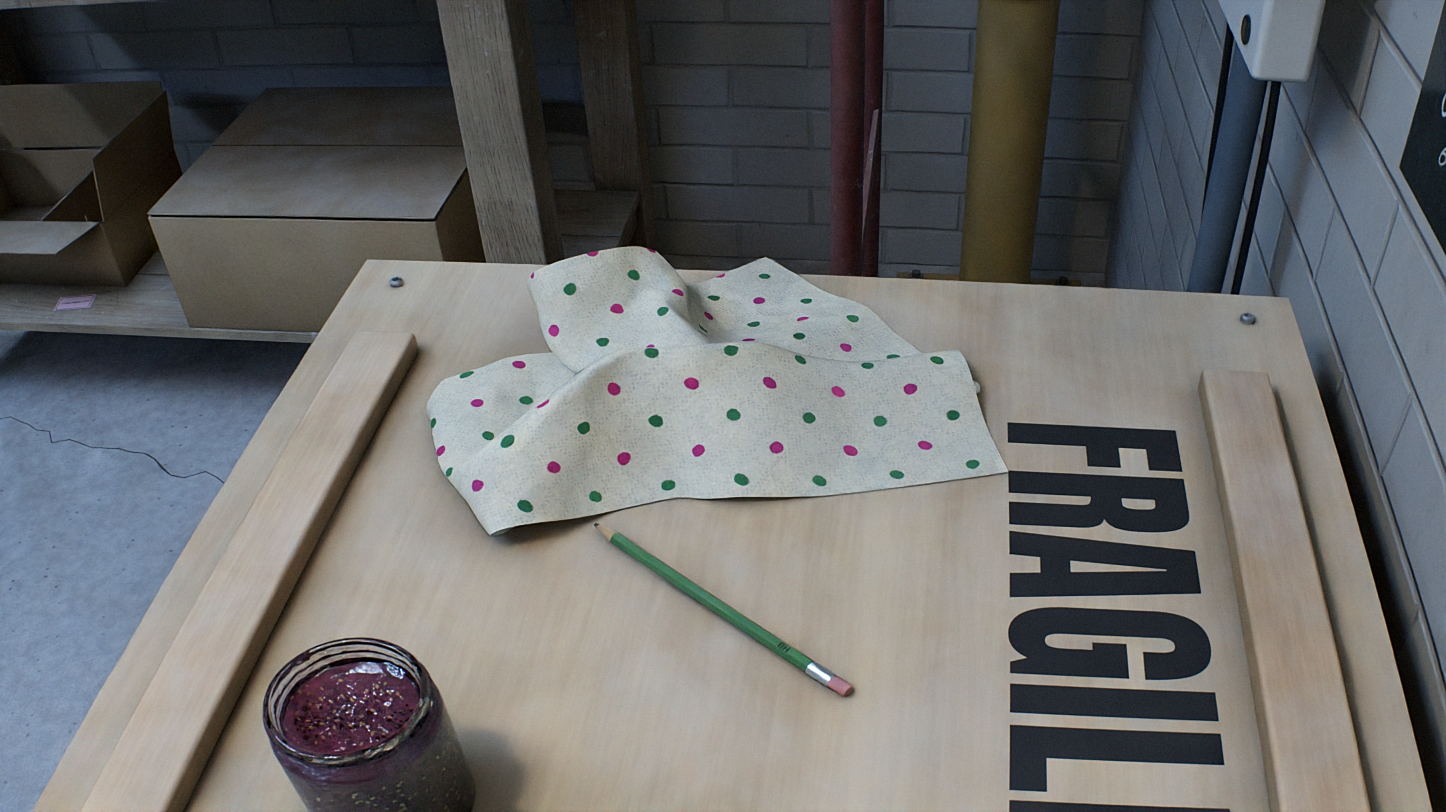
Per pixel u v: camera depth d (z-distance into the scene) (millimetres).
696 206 2131
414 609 678
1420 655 694
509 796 585
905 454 761
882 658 645
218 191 1656
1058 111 1936
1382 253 805
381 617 674
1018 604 670
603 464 741
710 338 808
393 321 885
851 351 835
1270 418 752
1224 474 717
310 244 1626
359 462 772
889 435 771
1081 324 860
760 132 2023
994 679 632
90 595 1615
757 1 1871
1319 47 952
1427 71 687
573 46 1954
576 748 607
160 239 1647
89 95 1900
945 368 801
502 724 618
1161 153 1636
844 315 858
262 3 1952
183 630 645
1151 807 568
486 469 717
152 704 607
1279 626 627
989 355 836
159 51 2029
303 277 1664
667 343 792
